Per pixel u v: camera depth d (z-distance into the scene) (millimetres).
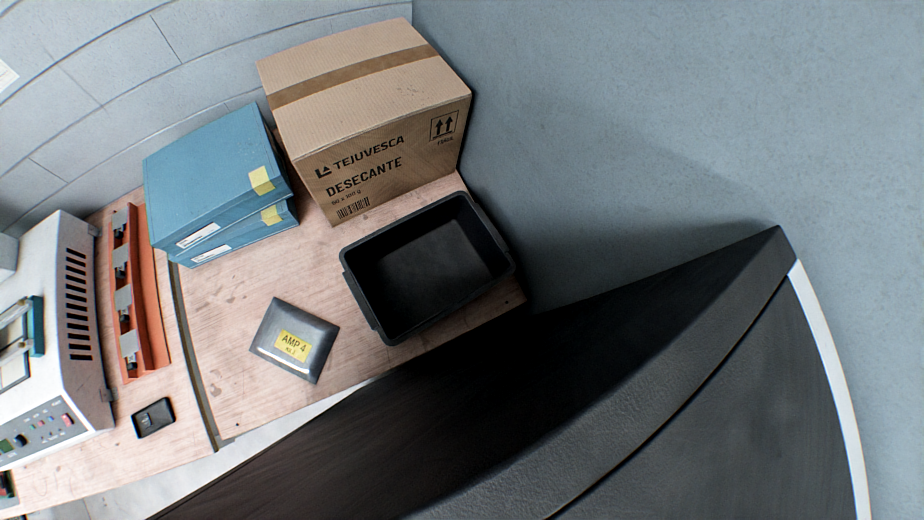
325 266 611
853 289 123
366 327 585
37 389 292
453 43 501
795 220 155
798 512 90
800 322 130
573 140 352
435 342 596
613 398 100
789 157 144
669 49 193
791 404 111
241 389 502
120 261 491
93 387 387
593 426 96
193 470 960
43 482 297
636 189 294
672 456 95
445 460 111
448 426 157
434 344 595
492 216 679
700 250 246
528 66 361
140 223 557
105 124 402
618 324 186
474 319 623
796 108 127
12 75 192
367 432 231
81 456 359
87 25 244
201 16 370
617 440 95
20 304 291
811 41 99
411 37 522
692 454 96
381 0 532
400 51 502
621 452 94
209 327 527
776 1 105
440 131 543
